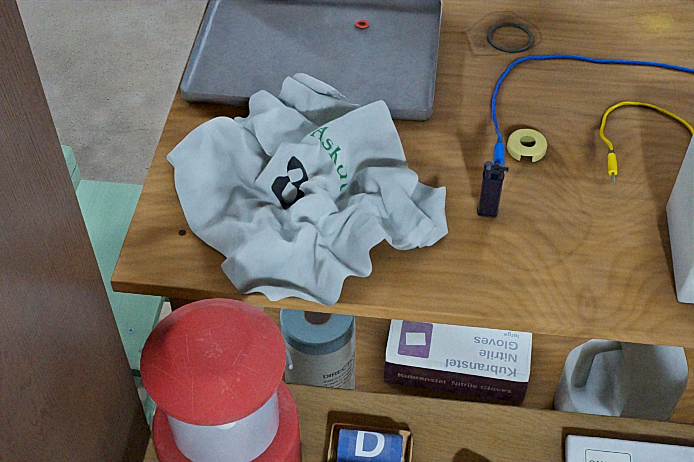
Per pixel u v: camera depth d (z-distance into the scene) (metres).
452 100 1.163
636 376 1.400
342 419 0.974
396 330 1.641
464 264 1.001
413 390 1.641
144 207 1.050
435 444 0.956
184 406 0.758
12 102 0.672
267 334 0.795
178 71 2.504
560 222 1.038
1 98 0.654
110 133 2.355
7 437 0.715
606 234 1.028
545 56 1.211
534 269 0.997
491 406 0.984
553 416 0.977
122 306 1.469
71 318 0.828
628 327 0.950
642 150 1.109
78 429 0.871
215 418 0.757
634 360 1.396
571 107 1.156
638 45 1.231
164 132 1.125
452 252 1.011
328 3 1.282
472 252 1.011
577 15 1.271
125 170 2.275
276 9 1.273
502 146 1.042
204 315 0.794
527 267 0.998
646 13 1.275
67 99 2.434
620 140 1.120
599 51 1.223
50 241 0.765
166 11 2.668
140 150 2.318
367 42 1.230
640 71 1.199
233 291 0.977
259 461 0.846
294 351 1.417
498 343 1.625
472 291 0.978
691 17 1.270
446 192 1.066
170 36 2.597
